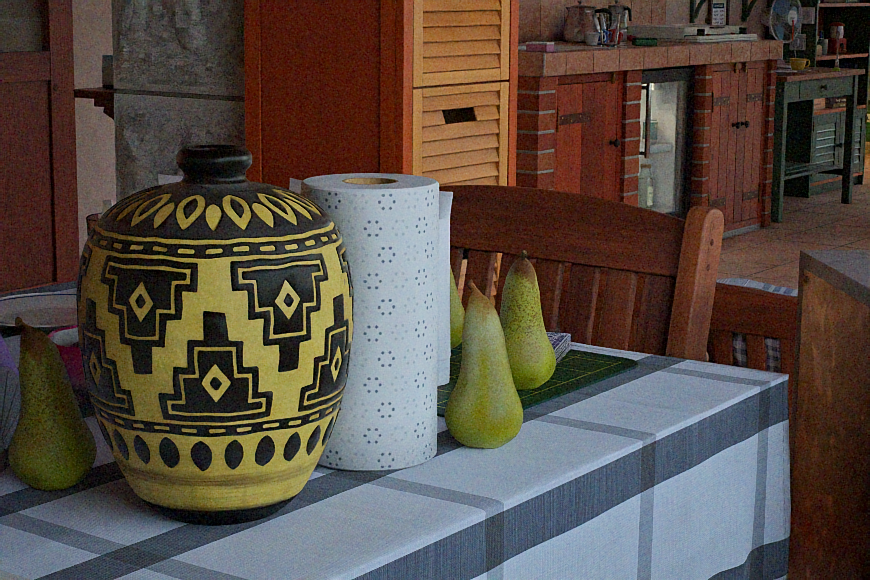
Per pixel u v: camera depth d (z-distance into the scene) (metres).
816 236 7.665
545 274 2.160
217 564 1.105
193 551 1.132
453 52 3.126
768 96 7.755
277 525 1.187
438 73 3.091
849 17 9.543
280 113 3.201
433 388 1.341
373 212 1.277
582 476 1.336
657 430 1.445
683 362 1.706
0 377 1.335
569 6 7.352
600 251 2.102
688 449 1.488
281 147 3.212
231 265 1.101
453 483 1.287
